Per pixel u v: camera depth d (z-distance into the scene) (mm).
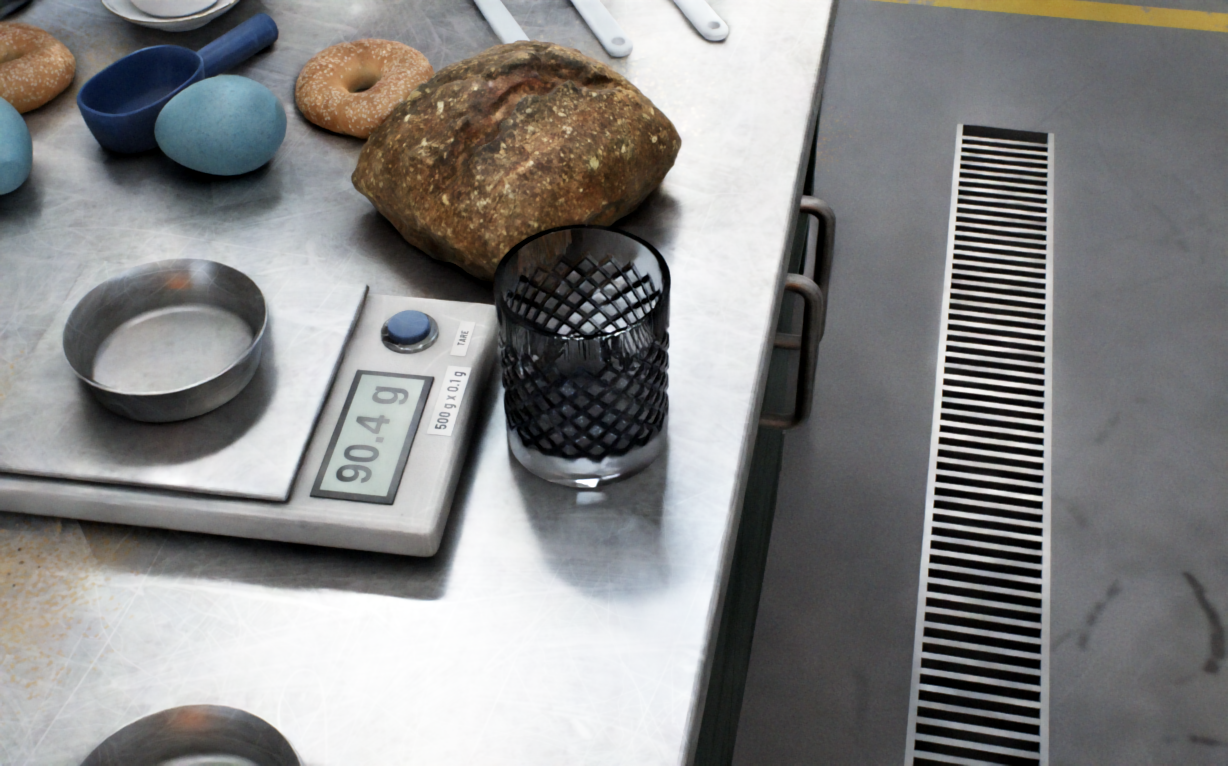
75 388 787
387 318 831
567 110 874
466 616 728
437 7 1107
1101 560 1893
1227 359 2134
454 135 866
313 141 996
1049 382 2109
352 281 899
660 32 1078
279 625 727
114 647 720
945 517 1954
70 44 1083
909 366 2137
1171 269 2268
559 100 874
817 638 1820
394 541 736
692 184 956
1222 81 2601
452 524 768
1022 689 1766
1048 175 2430
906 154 2477
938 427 2055
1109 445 2026
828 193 2411
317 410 772
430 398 788
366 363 807
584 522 767
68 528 772
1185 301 2219
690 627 721
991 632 1822
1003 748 1712
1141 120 2528
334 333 811
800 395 1088
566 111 874
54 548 763
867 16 2765
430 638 720
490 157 857
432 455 760
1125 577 1874
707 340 858
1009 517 1962
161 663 713
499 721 687
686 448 801
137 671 710
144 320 818
